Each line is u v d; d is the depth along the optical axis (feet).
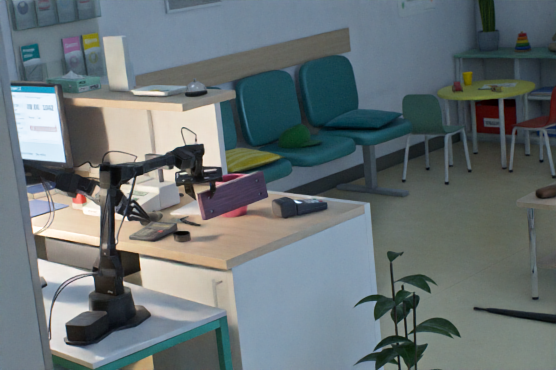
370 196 23.396
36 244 17.088
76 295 12.017
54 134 15.215
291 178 23.410
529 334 15.469
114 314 10.934
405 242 20.067
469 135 27.431
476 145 26.080
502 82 25.402
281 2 22.736
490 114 26.996
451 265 18.593
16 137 6.744
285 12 22.845
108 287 11.005
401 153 25.990
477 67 27.565
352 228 12.869
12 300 6.820
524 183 23.154
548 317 15.764
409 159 26.229
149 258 12.511
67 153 15.182
